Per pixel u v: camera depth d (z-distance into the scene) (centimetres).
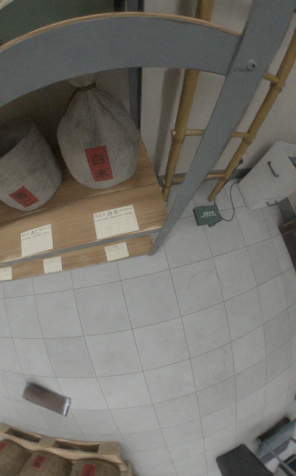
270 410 55.5
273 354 73.8
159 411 65.5
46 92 31.4
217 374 73.1
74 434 54.9
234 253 95.5
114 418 63.1
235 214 103.3
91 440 53.9
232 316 84.3
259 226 101.2
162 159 79.5
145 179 48.5
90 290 88.7
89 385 71.1
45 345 77.6
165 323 84.0
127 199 46.5
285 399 56.8
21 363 71.8
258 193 88.1
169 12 13.5
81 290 88.6
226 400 65.6
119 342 80.6
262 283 89.7
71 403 65.5
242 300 86.9
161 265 93.3
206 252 95.6
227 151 78.6
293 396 55.9
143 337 81.7
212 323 83.5
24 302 84.7
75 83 19.7
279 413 51.7
